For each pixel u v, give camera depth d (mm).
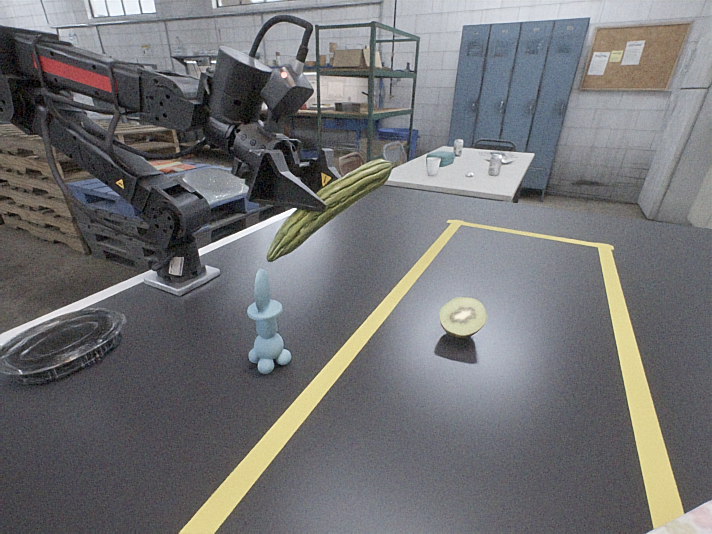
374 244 757
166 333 477
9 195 3023
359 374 414
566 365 434
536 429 351
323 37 5312
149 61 7067
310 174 493
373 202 1035
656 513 285
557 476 310
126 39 7127
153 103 448
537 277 635
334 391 390
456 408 372
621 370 428
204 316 513
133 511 280
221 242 762
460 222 890
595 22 3906
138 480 301
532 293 585
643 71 3868
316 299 558
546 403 381
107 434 340
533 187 4345
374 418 359
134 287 582
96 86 471
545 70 3871
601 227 872
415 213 950
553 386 403
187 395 382
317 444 332
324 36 5300
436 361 436
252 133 439
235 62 410
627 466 320
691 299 577
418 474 308
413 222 886
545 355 449
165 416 358
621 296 581
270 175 408
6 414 359
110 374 409
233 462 316
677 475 314
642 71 3871
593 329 500
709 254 737
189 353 442
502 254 721
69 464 313
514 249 745
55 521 273
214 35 6163
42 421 352
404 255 710
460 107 4383
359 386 397
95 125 541
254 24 5744
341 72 3499
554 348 462
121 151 534
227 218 2382
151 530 268
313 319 510
